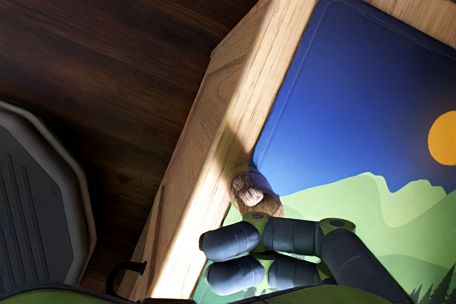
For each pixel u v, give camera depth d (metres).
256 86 0.268
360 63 0.275
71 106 0.933
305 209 0.287
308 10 0.265
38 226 0.711
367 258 0.124
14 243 0.709
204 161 0.276
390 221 0.300
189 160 0.559
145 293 0.401
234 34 0.547
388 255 0.305
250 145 0.275
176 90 0.964
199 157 0.461
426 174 0.298
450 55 0.284
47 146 0.721
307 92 0.272
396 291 0.105
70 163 0.780
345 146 0.284
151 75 0.949
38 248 0.717
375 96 0.281
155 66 0.947
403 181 0.296
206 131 0.494
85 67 0.923
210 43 0.958
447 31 0.283
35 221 0.708
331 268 0.136
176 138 0.985
